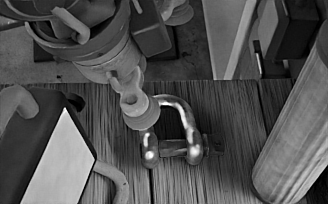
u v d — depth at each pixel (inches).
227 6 74.29
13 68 66.03
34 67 66.36
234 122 24.69
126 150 23.48
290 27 36.32
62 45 13.17
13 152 15.67
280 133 18.94
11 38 68.44
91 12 12.38
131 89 17.16
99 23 13.21
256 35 52.35
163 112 24.67
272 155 20.10
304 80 16.44
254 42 40.20
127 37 14.69
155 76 67.12
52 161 16.58
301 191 21.30
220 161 23.57
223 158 23.66
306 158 18.72
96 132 23.83
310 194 23.08
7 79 65.11
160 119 24.46
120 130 23.99
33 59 66.99
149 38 14.88
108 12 12.67
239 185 23.03
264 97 25.57
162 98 24.26
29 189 15.49
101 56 13.93
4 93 15.09
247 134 24.41
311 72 15.87
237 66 59.25
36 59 66.54
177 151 22.49
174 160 23.41
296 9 36.17
